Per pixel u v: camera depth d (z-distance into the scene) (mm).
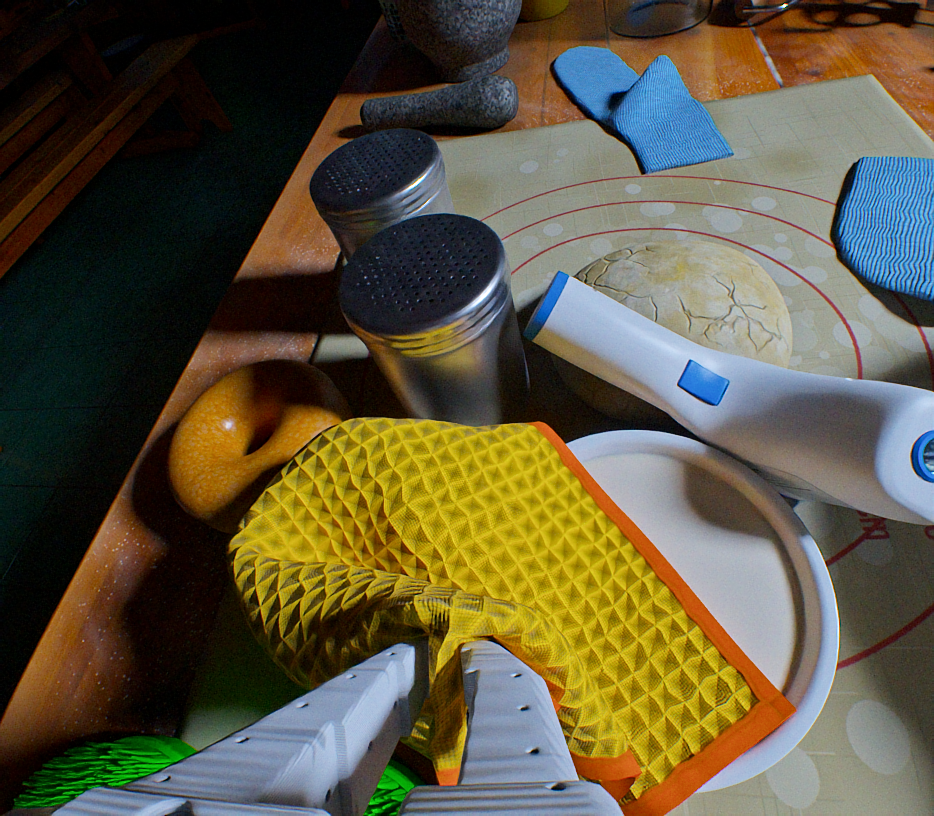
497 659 86
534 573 167
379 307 178
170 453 230
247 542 155
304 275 355
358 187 227
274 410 237
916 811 140
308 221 396
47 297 2216
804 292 254
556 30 507
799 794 149
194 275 2054
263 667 204
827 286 254
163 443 291
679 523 178
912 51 360
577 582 169
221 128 2827
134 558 249
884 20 392
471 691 83
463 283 176
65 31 1952
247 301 352
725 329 210
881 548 181
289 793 57
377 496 165
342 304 185
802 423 161
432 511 162
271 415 242
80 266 2313
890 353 225
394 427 176
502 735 63
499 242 186
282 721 69
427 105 413
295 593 133
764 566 165
